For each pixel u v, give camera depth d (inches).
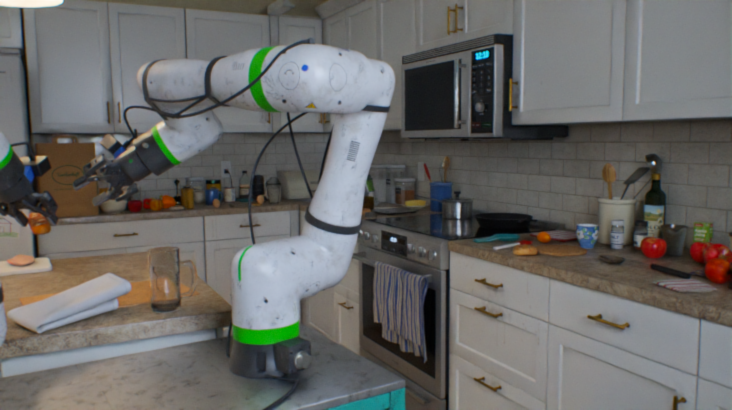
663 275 71.35
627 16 79.50
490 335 89.94
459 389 97.85
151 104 51.65
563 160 108.12
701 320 59.75
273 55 44.28
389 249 111.63
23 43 142.20
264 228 151.95
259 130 161.32
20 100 120.54
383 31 137.29
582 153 104.08
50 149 129.53
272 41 160.62
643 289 65.19
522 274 82.48
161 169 57.11
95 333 53.26
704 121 84.33
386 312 107.36
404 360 109.75
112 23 143.12
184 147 56.36
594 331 71.89
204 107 55.97
